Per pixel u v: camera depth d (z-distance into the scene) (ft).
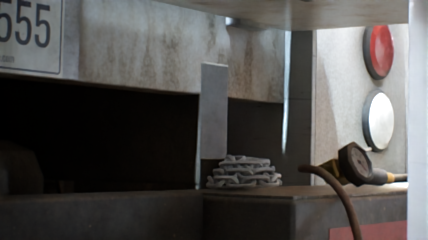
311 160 5.024
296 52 5.115
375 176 4.809
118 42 4.026
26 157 4.149
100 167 4.804
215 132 4.584
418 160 2.253
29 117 5.104
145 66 4.170
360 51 5.526
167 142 4.583
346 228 3.819
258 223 3.568
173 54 4.337
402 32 6.017
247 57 4.843
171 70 4.322
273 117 5.165
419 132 2.257
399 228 4.235
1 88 5.238
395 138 5.893
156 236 3.460
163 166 4.586
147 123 4.658
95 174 4.819
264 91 4.969
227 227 3.642
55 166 4.975
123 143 4.733
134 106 4.711
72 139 4.922
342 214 3.799
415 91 2.269
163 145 4.595
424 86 2.258
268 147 5.169
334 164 4.541
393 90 5.885
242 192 3.784
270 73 5.022
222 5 4.241
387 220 4.141
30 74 3.595
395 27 5.932
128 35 4.081
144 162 4.652
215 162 4.430
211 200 3.693
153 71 4.215
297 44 5.115
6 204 2.871
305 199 3.588
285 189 4.213
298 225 3.513
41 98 5.065
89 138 4.858
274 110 5.164
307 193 3.792
